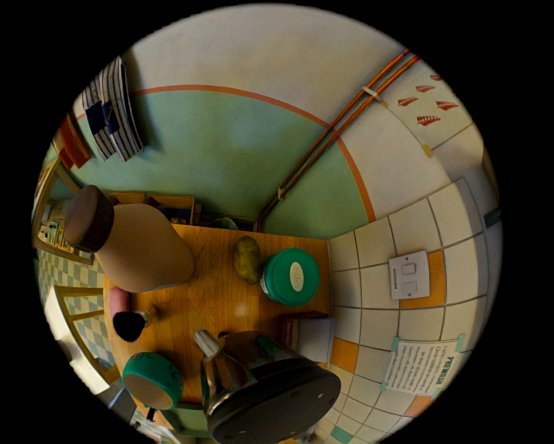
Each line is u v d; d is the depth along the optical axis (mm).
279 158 582
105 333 449
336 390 79
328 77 204
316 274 292
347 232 346
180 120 335
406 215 189
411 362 88
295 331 292
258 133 449
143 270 83
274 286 251
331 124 364
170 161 523
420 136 121
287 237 366
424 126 99
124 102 129
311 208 526
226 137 456
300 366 95
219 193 840
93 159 272
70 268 385
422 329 106
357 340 240
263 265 307
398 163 198
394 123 174
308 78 222
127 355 124
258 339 153
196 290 251
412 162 163
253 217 1205
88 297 467
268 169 654
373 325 216
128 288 79
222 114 353
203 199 893
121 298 156
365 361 191
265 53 145
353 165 331
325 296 356
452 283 78
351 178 342
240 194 864
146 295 204
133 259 73
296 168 606
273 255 307
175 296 230
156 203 731
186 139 428
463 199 62
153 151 434
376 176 262
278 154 559
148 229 88
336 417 133
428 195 141
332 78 204
